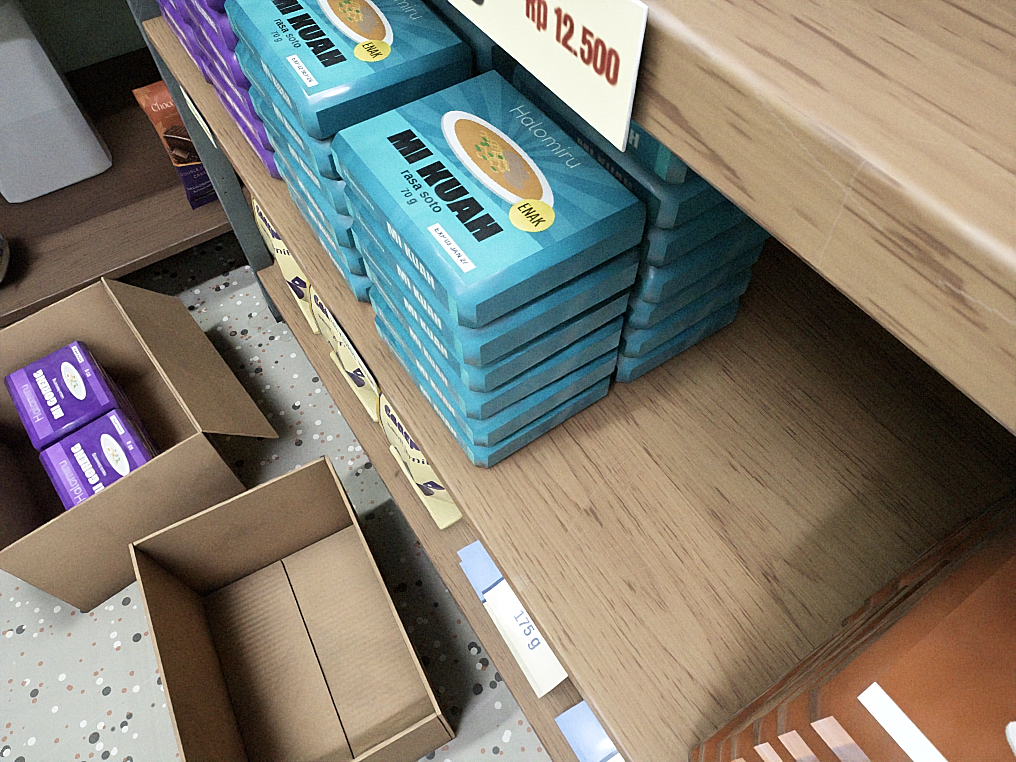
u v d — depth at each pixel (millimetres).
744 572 391
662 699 356
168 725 804
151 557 754
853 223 78
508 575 393
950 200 70
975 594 190
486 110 355
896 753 171
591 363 407
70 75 1239
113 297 899
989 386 73
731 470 426
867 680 179
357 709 802
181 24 613
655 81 95
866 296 82
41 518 931
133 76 1235
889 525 405
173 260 1207
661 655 367
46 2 1169
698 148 94
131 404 1014
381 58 381
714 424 444
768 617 377
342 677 821
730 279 440
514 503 416
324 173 401
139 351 1032
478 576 703
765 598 383
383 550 916
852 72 81
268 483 757
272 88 418
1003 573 193
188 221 1032
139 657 846
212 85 613
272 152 553
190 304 1152
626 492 419
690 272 380
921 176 71
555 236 305
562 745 682
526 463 430
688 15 89
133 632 862
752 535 403
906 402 451
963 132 75
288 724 794
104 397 883
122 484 762
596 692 358
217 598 874
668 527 406
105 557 826
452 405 396
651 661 366
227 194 909
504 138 342
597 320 369
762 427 442
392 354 477
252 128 544
